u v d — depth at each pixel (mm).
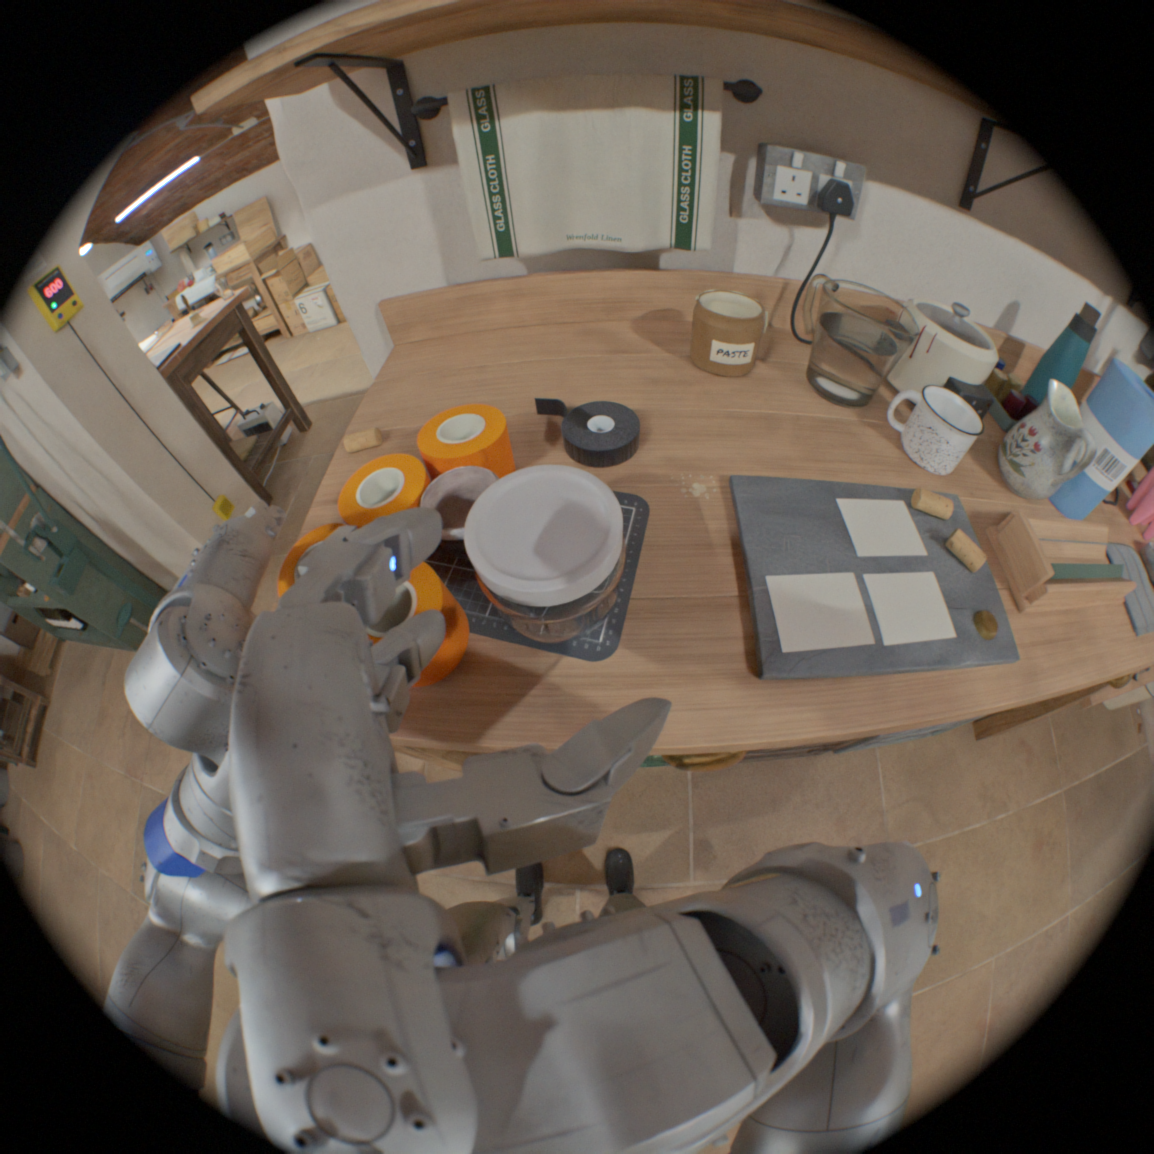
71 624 1317
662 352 554
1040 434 322
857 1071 69
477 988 53
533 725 322
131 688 119
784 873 104
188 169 1363
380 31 144
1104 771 797
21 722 1089
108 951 709
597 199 410
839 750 1028
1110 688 597
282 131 306
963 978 628
